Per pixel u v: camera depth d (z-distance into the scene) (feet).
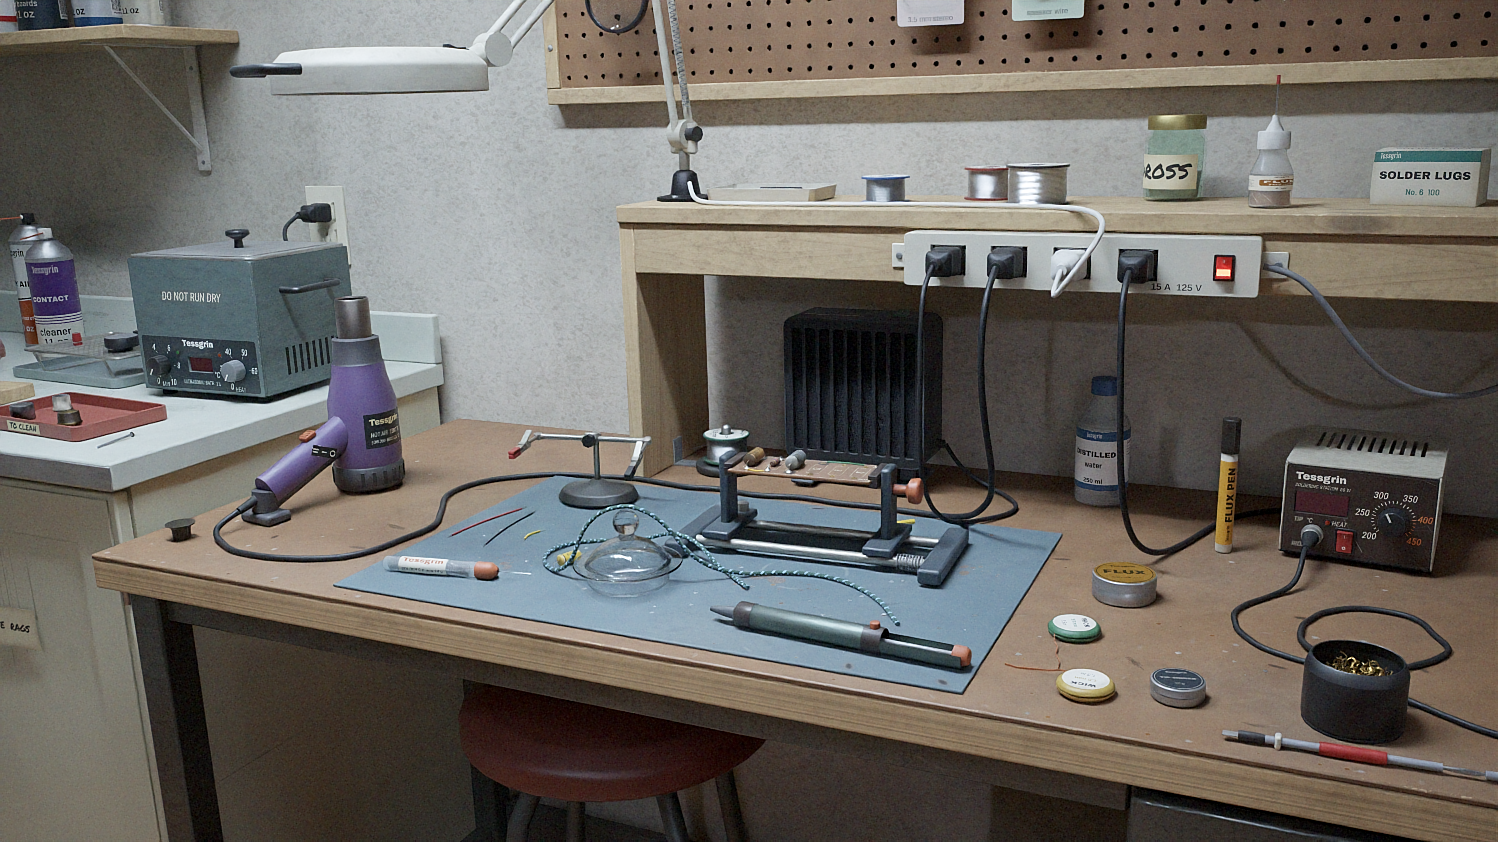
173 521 4.314
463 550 4.091
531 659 3.482
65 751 4.827
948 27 4.540
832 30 4.721
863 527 4.213
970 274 4.014
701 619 3.492
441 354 5.941
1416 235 3.541
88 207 6.700
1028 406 4.814
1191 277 3.737
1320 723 2.798
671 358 4.952
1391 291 3.611
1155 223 3.824
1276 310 4.365
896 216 4.158
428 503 4.627
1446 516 4.202
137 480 4.395
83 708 4.715
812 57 4.778
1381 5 3.965
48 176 6.772
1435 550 3.811
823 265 4.321
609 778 3.787
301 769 5.288
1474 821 2.541
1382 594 3.568
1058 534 4.097
